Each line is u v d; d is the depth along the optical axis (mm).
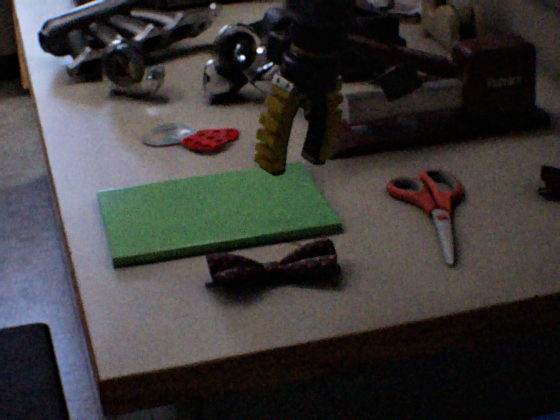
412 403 1057
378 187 1279
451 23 1672
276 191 1262
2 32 4617
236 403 1010
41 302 2980
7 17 4598
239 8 1987
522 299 1042
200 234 1179
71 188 1332
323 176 1316
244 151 1398
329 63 988
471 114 1399
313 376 1014
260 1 2020
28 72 1751
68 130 1505
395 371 1038
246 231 1178
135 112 1548
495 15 1737
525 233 1156
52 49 1750
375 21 1573
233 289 1068
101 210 1247
